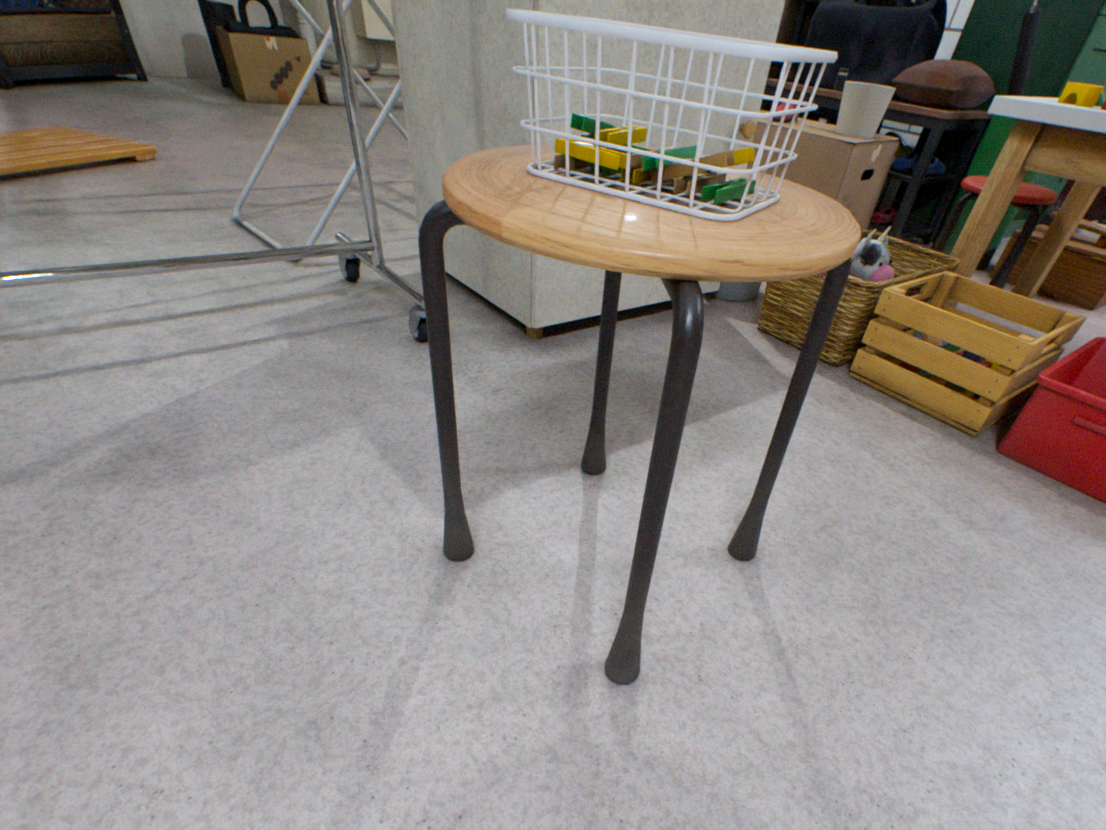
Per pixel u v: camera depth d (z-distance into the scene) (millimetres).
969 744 641
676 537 845
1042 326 1217
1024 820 583
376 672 632
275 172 2101
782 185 557
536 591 742
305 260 1501
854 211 2000
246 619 665
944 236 1766
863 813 571
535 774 567
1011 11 1911
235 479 841
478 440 976
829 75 2106
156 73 3318
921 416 1205
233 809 515
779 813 563
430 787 547
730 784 580
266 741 563
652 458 460
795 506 930
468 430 995
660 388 1176
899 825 566
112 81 3041
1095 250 1814
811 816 564
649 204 445
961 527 935
